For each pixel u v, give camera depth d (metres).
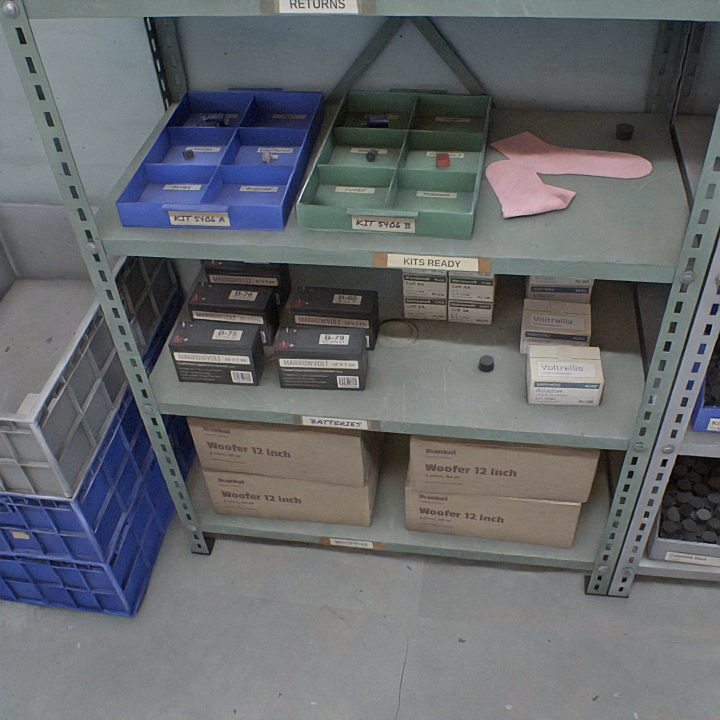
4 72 1.522
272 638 1.629
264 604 1.686
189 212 1.168
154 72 1.476
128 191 1.211
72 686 1.575
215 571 1.750
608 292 1.584
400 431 1.389
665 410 1.262
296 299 1.475
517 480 1.484
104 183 1.672
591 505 1.675
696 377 1.194
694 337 1.142
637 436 1.304
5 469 1.362
